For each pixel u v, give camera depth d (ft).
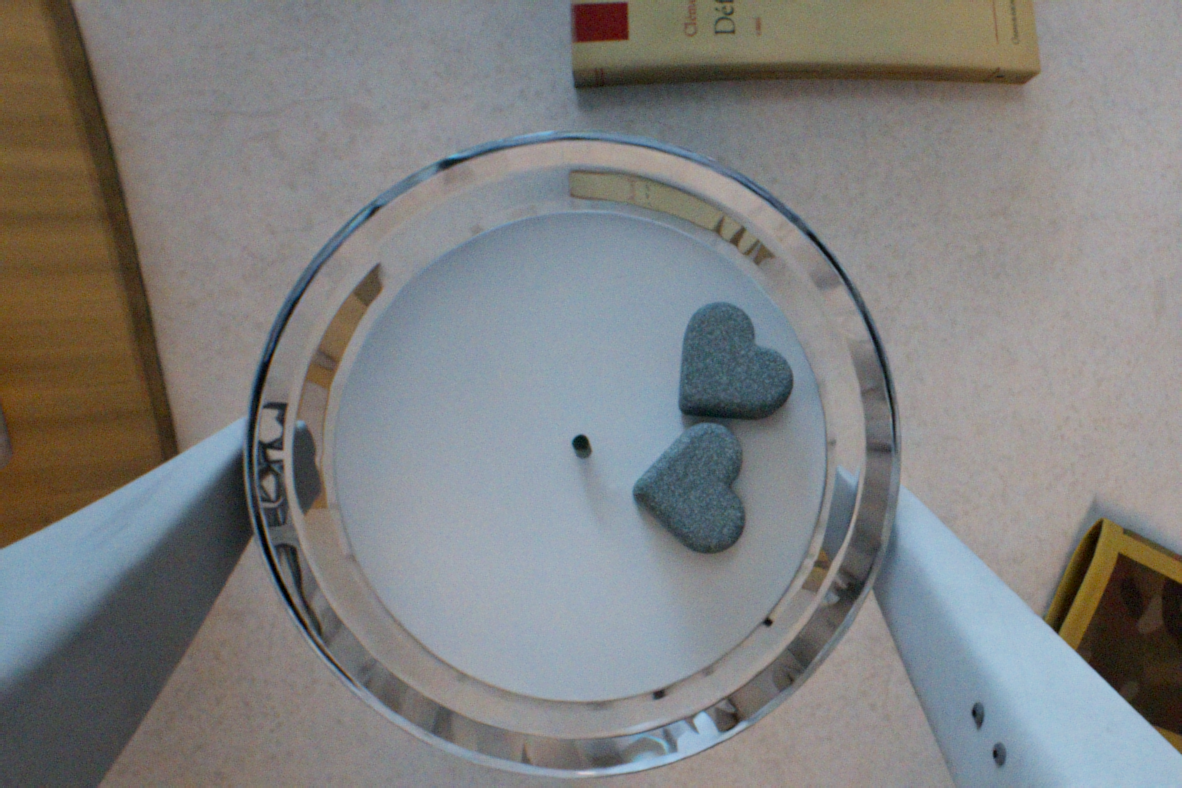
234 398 0.831
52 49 0.703
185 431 0.811
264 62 0.805
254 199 0.817
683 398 0.376
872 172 1.133
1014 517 1.271
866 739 1.210
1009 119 1.206
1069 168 1.253
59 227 0.718
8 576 0.197
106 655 0.204
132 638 0.216
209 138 0.791
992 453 1.247
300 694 0.888
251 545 0.853
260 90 0.806
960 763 0.330
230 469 0.281
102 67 0.747
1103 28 1.253
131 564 0.218
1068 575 1.291
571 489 0.373
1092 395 1.305
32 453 0.726
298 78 0.821
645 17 0.930
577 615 0.371
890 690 1.218
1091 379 1.302
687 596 0.393
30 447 0.725
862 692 1.201
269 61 0.807
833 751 1.191
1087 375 1.298
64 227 0.719
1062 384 1.282
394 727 0.941
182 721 0.832
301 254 0.847
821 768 1.186
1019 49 1.135
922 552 0.385
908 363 1.183
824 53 1.027
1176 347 1.359
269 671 0.871
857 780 1.210
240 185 0.809
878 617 1.201
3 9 0.688
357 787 0.924
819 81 1.089
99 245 0.732
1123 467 1.340
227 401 0.828
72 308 0.728
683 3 0.947
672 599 0.390
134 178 0.767
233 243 0.813
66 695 0.189
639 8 0.926
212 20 0.780
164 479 0.255
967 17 1.099
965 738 0.328
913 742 1.240
